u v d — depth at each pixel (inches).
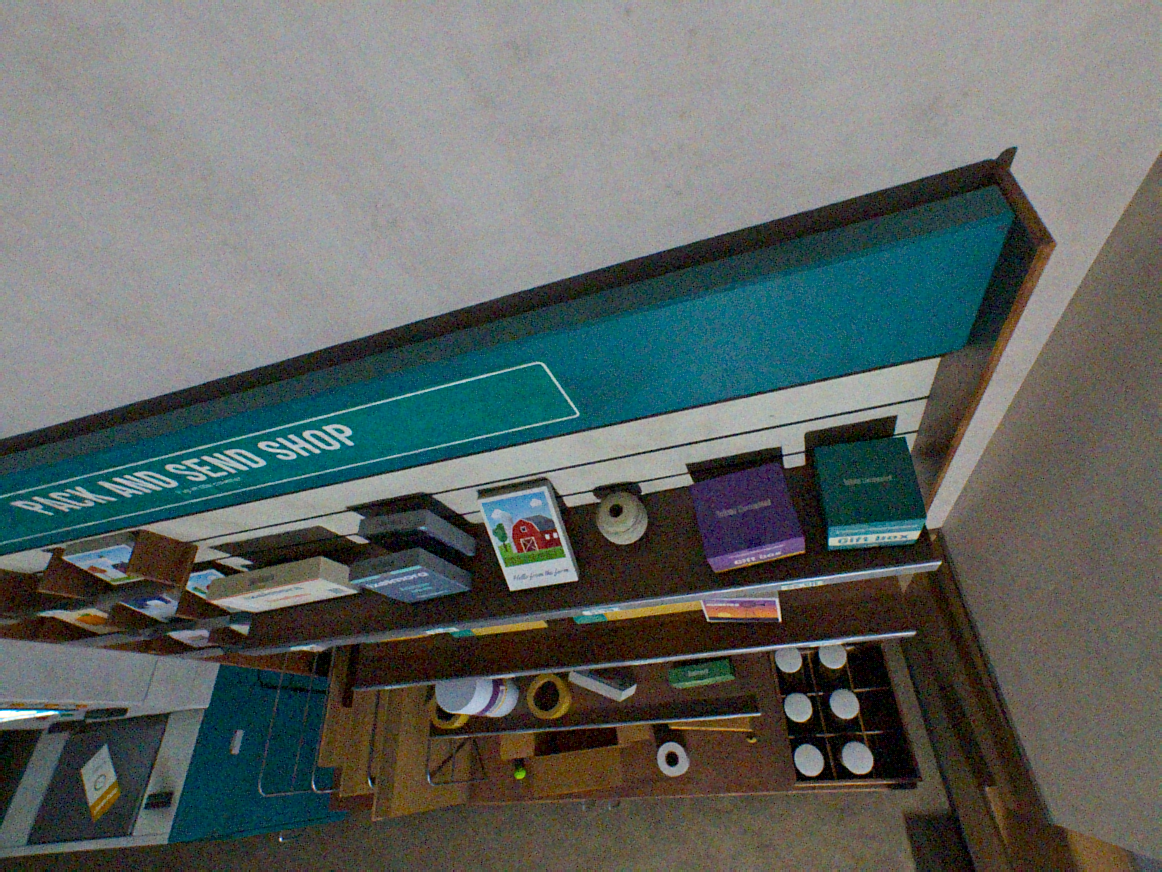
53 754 81.21
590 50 15.47
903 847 73.07
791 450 35.19
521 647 51.66
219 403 26.88
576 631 50.73
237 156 17.63
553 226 20.57
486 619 38.90
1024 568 36.00
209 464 29.71
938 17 15.26
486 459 34.23
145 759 75.60
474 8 14.49
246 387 28.06
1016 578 37.54
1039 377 29.32
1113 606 27.39
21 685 59.41
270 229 20.03
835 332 22.83
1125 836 31.74
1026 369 30.07
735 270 20.62
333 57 15.33
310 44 15.04
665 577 36.78
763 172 19.03
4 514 33.62
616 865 81.82
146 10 14.32
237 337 24.85
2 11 14.33
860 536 31.70
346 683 77.08
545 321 22.47
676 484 38.72
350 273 22.00
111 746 78.29
